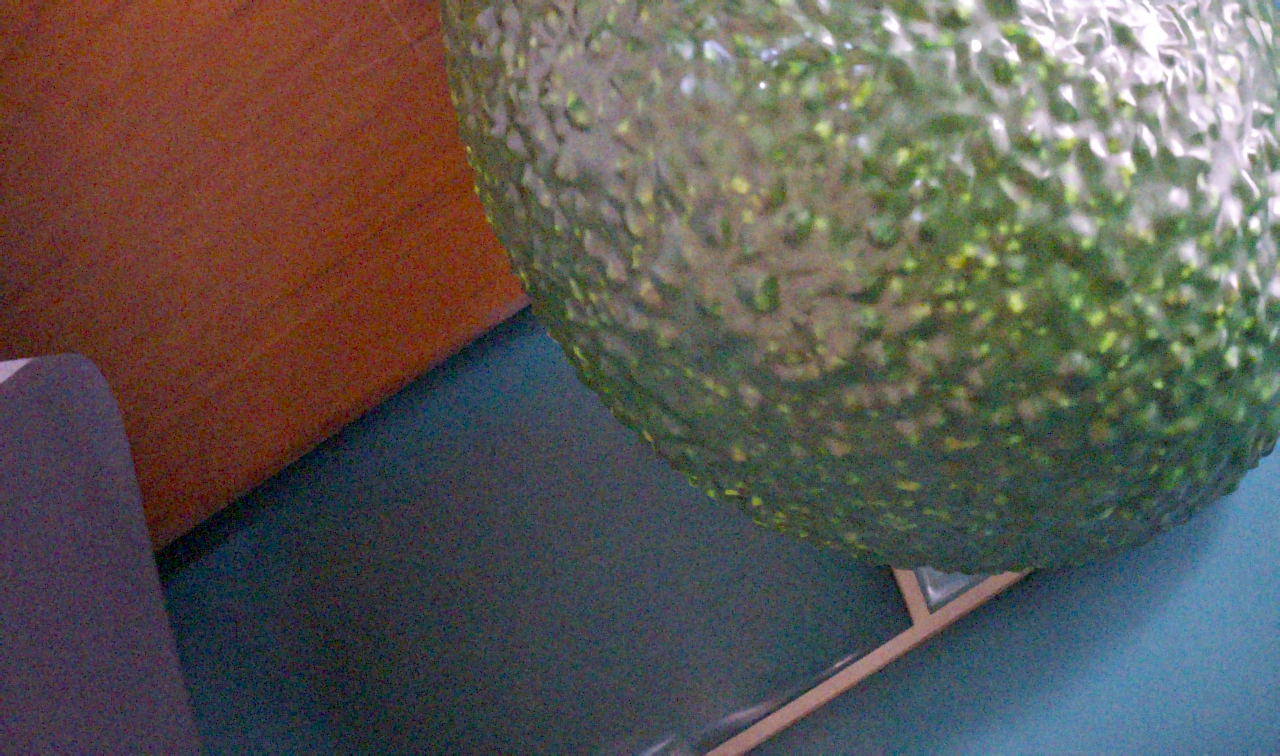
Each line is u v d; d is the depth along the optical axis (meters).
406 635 0.220
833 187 0.148
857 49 0.148
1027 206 0.147
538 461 0.230
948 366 0.149
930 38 0.148
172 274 0.224
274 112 0.219
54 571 0.068
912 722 0.179
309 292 0.231
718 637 0.198
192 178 0.220
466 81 0.173
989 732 0.175
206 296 0.227
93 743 0.069
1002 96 0.148
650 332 0.158
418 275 0.234
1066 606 0.180
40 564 0.067
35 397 0.070
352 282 0.232
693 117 0.151
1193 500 0.163
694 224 0.152
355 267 0.231
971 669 0.181
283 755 0.215
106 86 0.211
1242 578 0.173
